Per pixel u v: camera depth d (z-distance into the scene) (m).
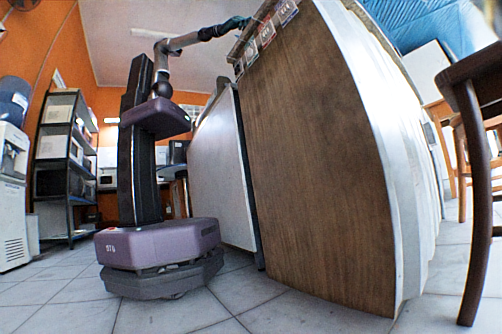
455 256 0.325
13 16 0.458
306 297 0.423
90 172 2.183
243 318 0.369
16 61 0.651
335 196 0.372
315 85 0.396
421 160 0.422
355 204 0.331
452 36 1.481
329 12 0.371
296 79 0.445
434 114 0.974
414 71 2.037
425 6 1.188
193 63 3.521
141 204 0.678
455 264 0.293
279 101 0.510
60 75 1.463
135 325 0.319
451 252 0.354
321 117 0.392
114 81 3.264
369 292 0.290
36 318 0.219
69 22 1.282
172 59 3.235
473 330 0.113
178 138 4.069
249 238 0.675
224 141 0.825
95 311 0.344
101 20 1.780
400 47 2.121
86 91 2.518
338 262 0.362
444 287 0.243
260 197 0.620
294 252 0.486
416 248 0.266
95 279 0.591
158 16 2.152
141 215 0.666
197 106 4.502
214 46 3.166
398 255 0.264
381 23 1.709
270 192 0.571
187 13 2.265
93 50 2.248
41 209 1.185
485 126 0.312
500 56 0.097
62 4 0.988
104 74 2.936
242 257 0.904
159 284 0.443
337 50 0.330
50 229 1.304
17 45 0.606
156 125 0.760
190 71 3.756
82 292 0.444
